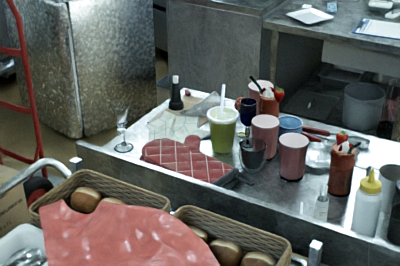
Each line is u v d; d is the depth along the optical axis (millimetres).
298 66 3806
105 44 3489
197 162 1789
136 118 3917
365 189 1477
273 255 1420
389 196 1620
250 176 1806
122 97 3731
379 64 2970
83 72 3461
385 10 3219
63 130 3646
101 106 3646
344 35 2899
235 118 1866
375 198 1481
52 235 1381
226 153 1918
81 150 1820
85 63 3446
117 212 1395
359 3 3320
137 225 1361
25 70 2724
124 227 1364
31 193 2870
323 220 1567
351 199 1708
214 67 3387
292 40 3586
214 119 1860
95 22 3385
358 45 2874
